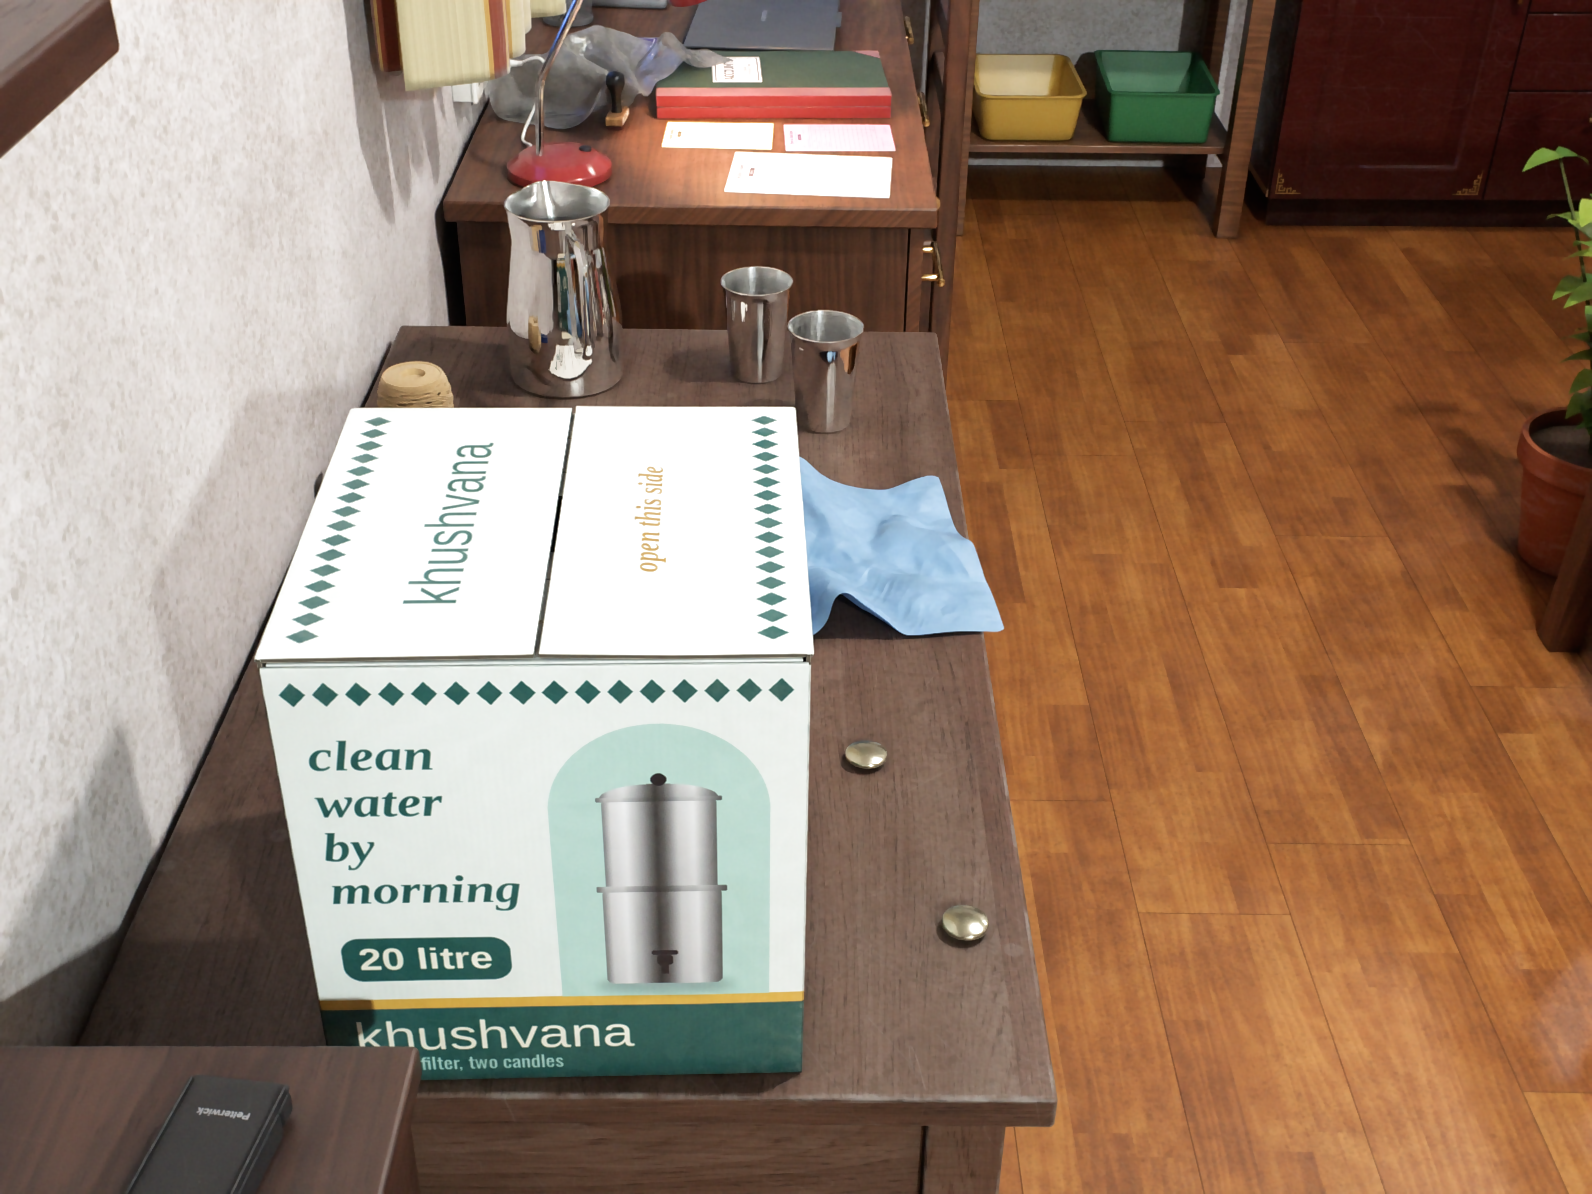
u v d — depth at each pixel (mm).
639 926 1013
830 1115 1077
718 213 2231
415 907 999
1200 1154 1934
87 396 1139
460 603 950
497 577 972
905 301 2334
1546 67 3988
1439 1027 2095
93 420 1149
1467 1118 1983
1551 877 2318
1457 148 4095
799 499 1050
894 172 2336
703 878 995
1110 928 2224
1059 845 2354
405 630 928
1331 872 2318
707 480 1066
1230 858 2337
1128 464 3237
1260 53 3932
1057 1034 2075
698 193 2261
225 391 1416
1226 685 2663
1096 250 4094
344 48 1786
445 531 1013
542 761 945
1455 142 4087
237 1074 924
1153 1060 2044
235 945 1170
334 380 1754
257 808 1286
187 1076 922
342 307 1783
